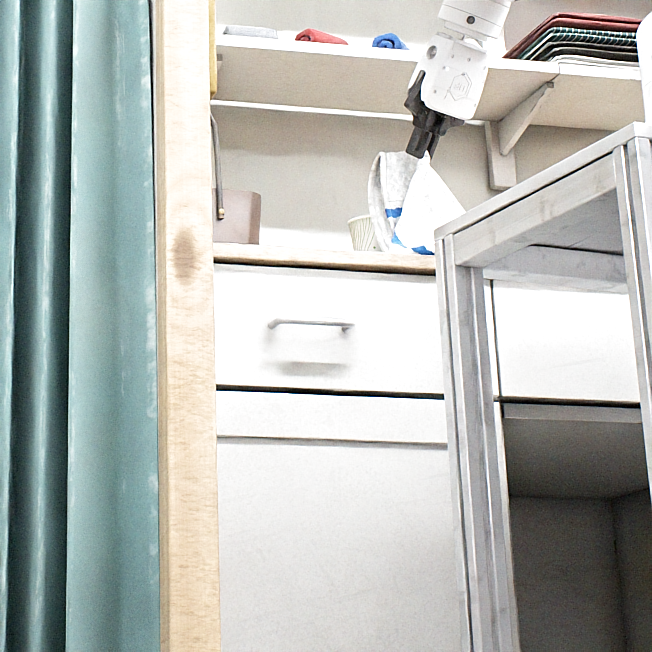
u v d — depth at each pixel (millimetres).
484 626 1800
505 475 2105
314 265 2146
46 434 1526
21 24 1751
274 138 2967
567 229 1941
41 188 1618
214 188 2653
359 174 2978
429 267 2167
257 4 3054
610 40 2885
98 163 1647
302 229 2917
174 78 1636
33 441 1541
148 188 1655
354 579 2021
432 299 2165
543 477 2612
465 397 1887
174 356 1538
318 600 2003
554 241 1986
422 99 2337
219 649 1454
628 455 2421
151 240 1633
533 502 2810
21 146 1704
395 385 2113
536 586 2760
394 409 2101
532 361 2164
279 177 2943
